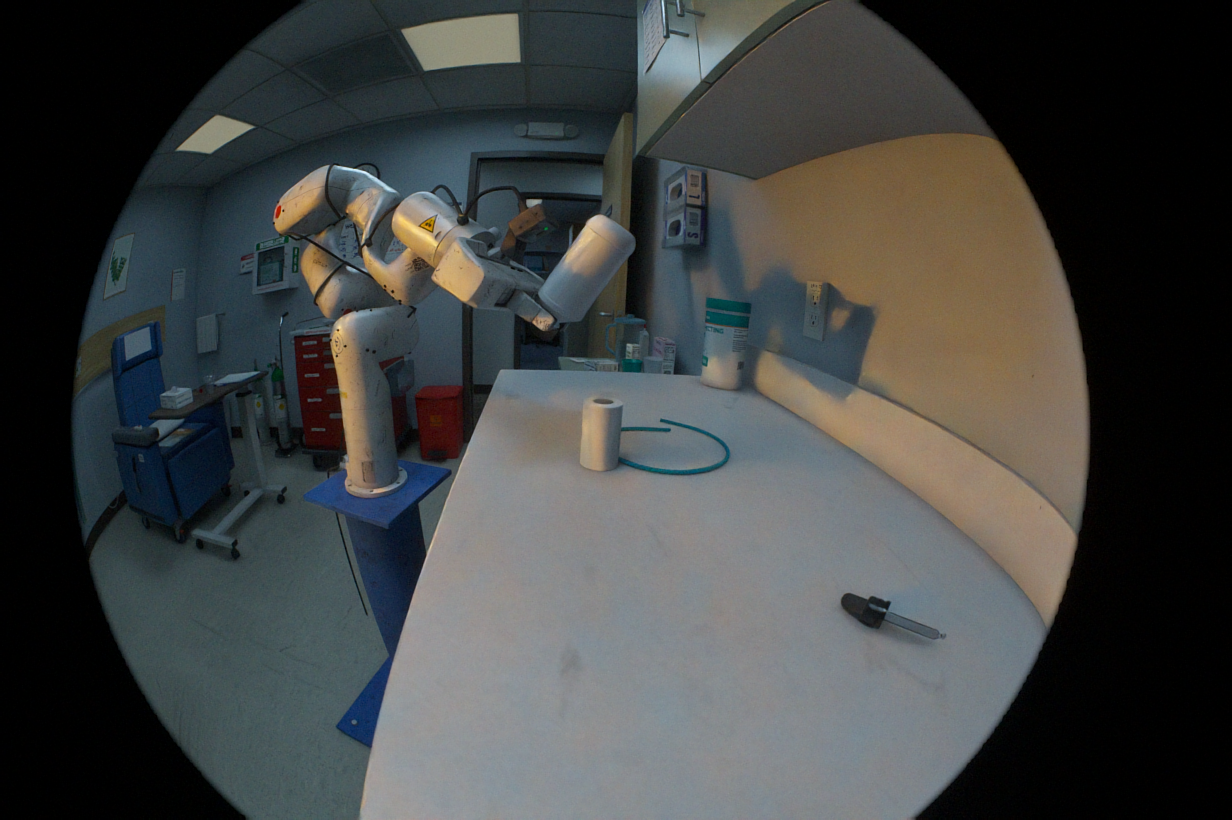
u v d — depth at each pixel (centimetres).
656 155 79.9
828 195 58.5
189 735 35.4
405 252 49.4
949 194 28.5
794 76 31.0
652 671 21.1
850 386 57.6
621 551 32.9
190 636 81.6
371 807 10.1
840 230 57.6
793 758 13.7
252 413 173.7
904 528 34.3
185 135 68.2
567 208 611.4
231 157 155.8
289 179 209.3
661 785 13.6
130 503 108.0
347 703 89.2
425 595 26.1
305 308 249.0
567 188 361.6
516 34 118.9
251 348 251.2
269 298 240.8
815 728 15.2
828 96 32.7
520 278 42.0
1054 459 16.3
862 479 46.6
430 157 224.7
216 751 41.0
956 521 33.1
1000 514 25.0
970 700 10.8
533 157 234.0
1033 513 18.7
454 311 265.2
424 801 11.5
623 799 12.9
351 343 56.9
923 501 39.8
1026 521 19.8
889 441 48.1
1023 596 16.6
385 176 224.8
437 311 263.8
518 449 52.1
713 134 61.1
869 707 15.3
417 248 43.8
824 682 18.4
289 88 106.6
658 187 169.6
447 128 217.9
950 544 29.8
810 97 35.2
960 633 17.8
